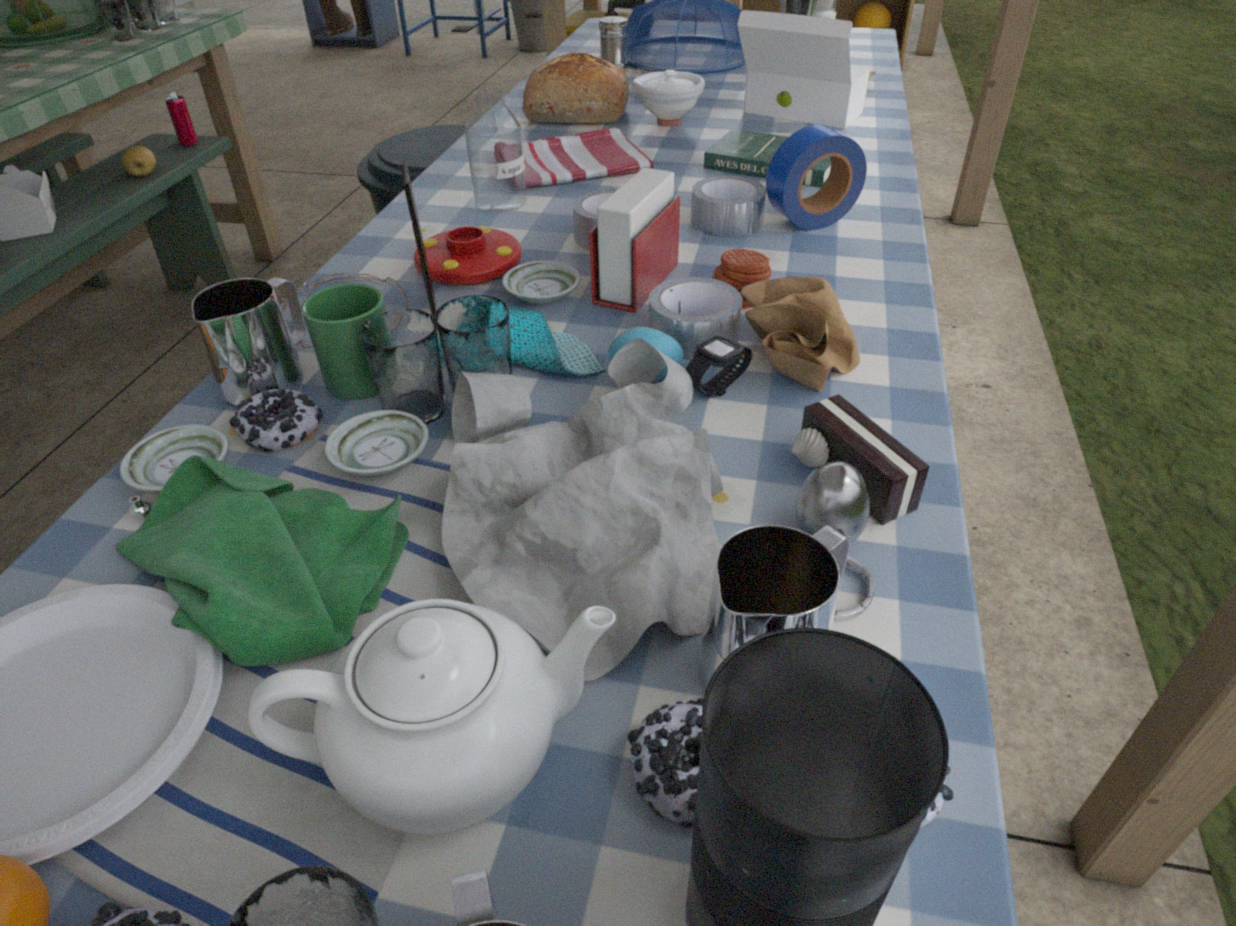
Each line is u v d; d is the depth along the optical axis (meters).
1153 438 2.037
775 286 0.923
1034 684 1.465
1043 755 1.359
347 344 0.829
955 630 0.630
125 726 0.574
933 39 4.581
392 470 0.753
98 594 0.641
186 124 2.371
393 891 0.489
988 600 1.615
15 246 1.913
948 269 2.668
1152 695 1.441
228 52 4.994
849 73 1.424
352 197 3.207
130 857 0.505
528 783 0.507
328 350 0.834
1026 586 1.640
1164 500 1.822
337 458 0.775
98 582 0.682
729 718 0.410
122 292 2.653
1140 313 2.499
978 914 0.473
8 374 2.297
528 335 0.942
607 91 1.490
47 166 2.398
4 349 2.400
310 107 4.102
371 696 0.471
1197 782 1.013
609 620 0.500
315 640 0.608
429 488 0.764
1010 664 1.499
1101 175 3.341
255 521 0.694
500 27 4.884
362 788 0.465
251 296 0.871
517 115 1.587
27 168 2.335
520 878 0.494
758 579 0.605
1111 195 3.185
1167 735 1.016
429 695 0.466
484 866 0.500
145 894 0.488
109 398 2.196
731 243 1.145
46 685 0.601
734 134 1.408
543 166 1.352
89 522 0.738
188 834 0.516
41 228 1.952
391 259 1.126
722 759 0.433
